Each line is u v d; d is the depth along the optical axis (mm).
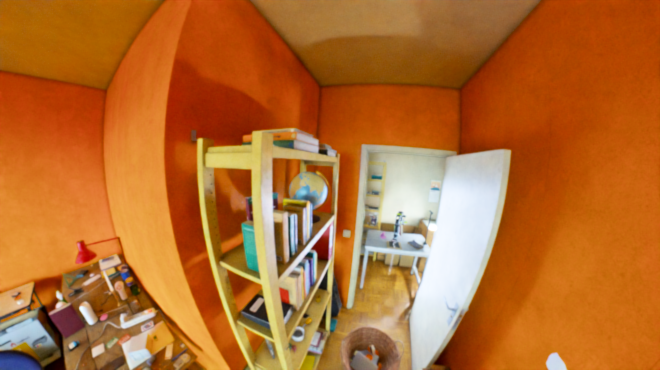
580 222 232
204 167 423
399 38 760
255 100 725
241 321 533
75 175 622
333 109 1548
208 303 495
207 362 642
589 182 211
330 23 694
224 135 582
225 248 619
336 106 1536
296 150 518
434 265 1260
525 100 476
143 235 534
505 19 392
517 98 528
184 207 435
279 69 862
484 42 588
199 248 489
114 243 995
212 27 391
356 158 1552
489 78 737
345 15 631
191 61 369
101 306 455
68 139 525
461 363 579
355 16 633
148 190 428
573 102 243
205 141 415
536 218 426
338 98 1520
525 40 379
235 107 612
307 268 748
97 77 568
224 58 490
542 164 412
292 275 638
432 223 2616
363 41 834
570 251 248
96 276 625
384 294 2037
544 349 205
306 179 899
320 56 1025
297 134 531
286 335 511
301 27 723
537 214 424
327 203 1688
